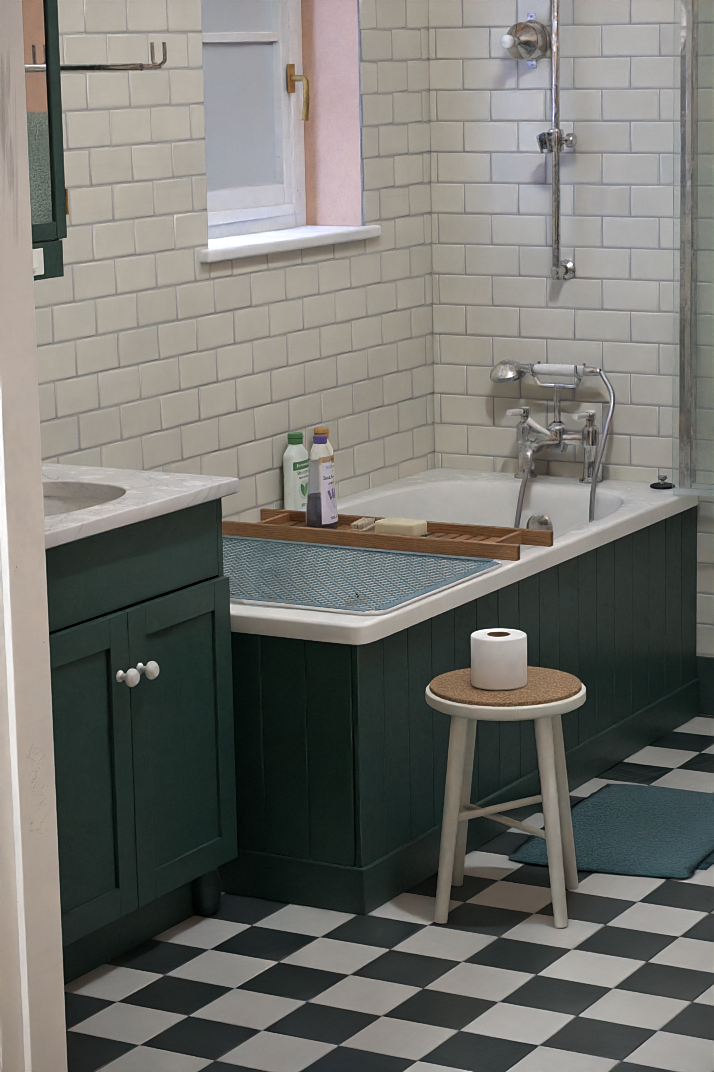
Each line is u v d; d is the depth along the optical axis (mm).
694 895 5194
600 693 6033
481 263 6642
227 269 5874
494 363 6674
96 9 5368
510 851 5496
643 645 6231
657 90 6329
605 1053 4401
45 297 5291
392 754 5172
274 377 6086
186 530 4911
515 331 6629
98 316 5456
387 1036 4495
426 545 5672
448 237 6676
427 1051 4425
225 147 6171
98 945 4851
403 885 5238
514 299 6614
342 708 5057
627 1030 4500
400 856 5217
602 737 6042
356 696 5037
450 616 5345
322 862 5140
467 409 6735
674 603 6379
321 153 6425
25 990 3248
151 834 4850
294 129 6374
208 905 5116
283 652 5101
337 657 5042
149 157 5574
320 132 6416
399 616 5120
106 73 5416
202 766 5000
